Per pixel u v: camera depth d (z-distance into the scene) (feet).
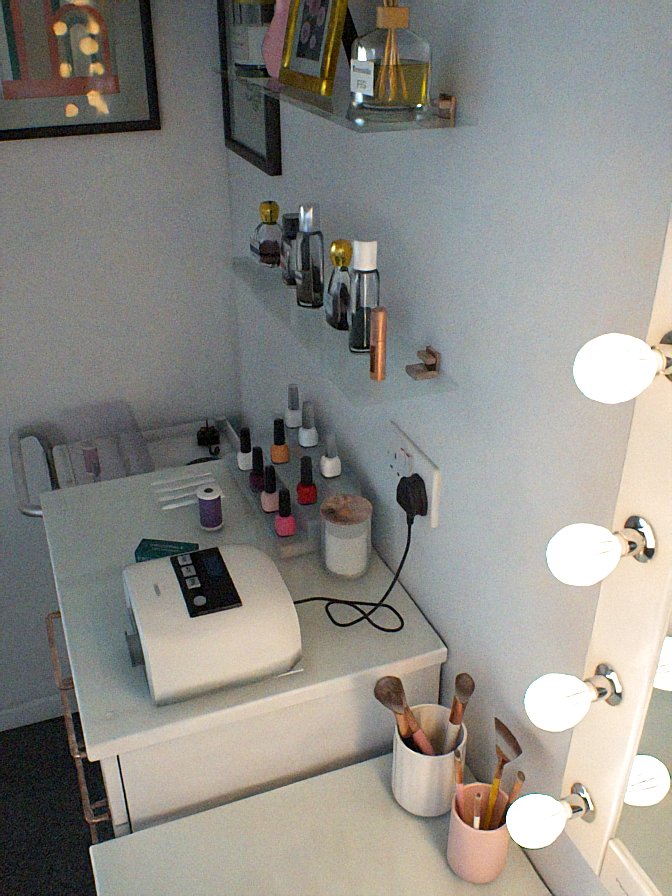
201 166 5.659
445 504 3.523
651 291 2.171
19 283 5.574
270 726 3.593
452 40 2.830
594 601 2.652
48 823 6.326
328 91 3.094
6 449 6.053
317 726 3.698
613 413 2.403
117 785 3.440
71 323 5.818
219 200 5.805
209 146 5.619
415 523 3.846
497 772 3.192
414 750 3.435
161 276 5.897
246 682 3.460
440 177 3.075
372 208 3.670
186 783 3.568
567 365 2.565
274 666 3.481
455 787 3.459
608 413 2.424
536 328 2.683
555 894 3.223
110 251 5.695
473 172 2.861
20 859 6.065
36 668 6.988
